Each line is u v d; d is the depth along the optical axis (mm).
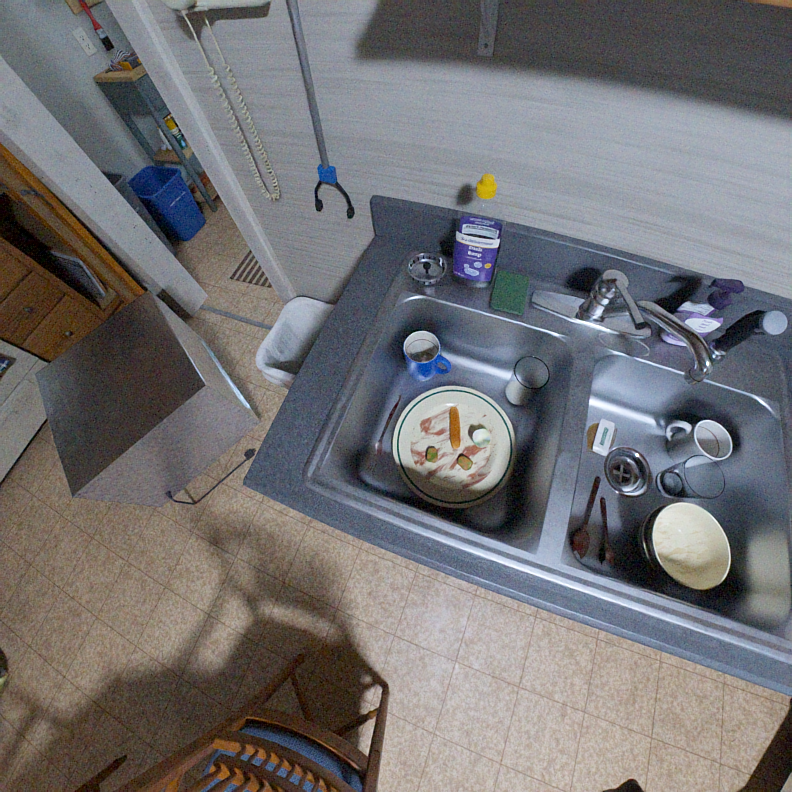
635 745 964
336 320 666
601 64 365
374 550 1297
